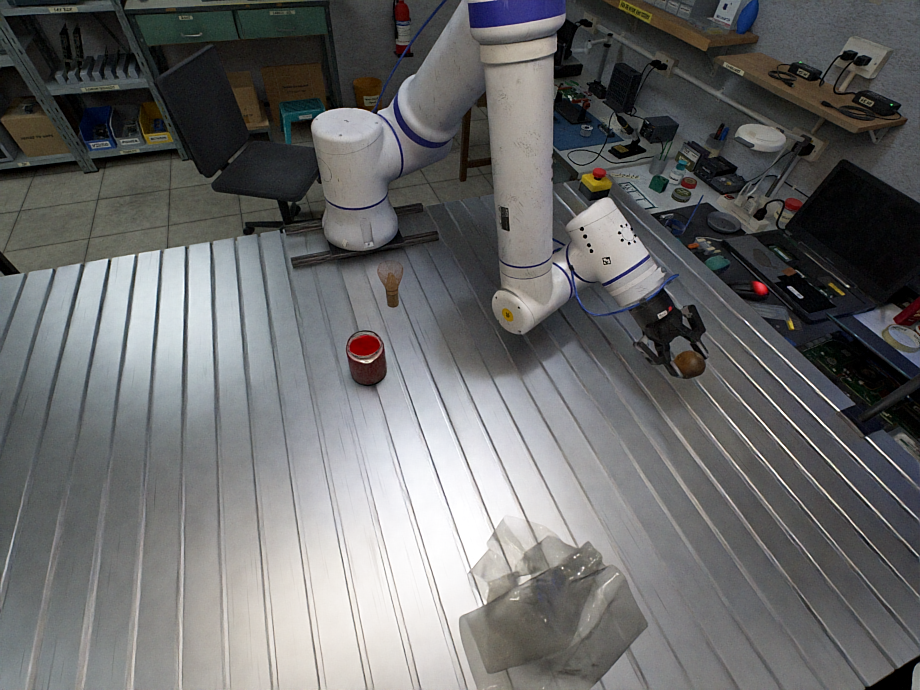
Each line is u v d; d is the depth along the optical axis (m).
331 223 1.111
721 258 1.357
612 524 0.746
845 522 0.767
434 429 0.846
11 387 0.863
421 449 0.818
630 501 0.773
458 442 0.840
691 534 0.742
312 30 2.734
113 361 0.913
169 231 2.536
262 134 3.319
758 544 0.748
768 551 0.731
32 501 0.728
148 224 2.568
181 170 2.952
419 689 0.604
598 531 0.738
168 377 0.894
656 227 1.306
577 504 0.766
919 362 1.167
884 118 1.224
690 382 0.946
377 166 1.015
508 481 0.799
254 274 1.099
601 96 2.166
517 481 0.787
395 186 2.944
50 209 2.617
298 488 0.762
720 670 0.623
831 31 1.364
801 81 1.399
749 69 1.448
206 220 2.617
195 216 2.637
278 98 3.278
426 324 1.018
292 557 0.692
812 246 1.416
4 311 0.986
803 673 0.625
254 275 1.097
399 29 3.217
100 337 0.952
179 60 2.982
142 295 1.036
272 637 0.634
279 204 2.331
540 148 0.662
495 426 0.856
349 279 1.103
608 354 0.985
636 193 1.634
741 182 1.647
